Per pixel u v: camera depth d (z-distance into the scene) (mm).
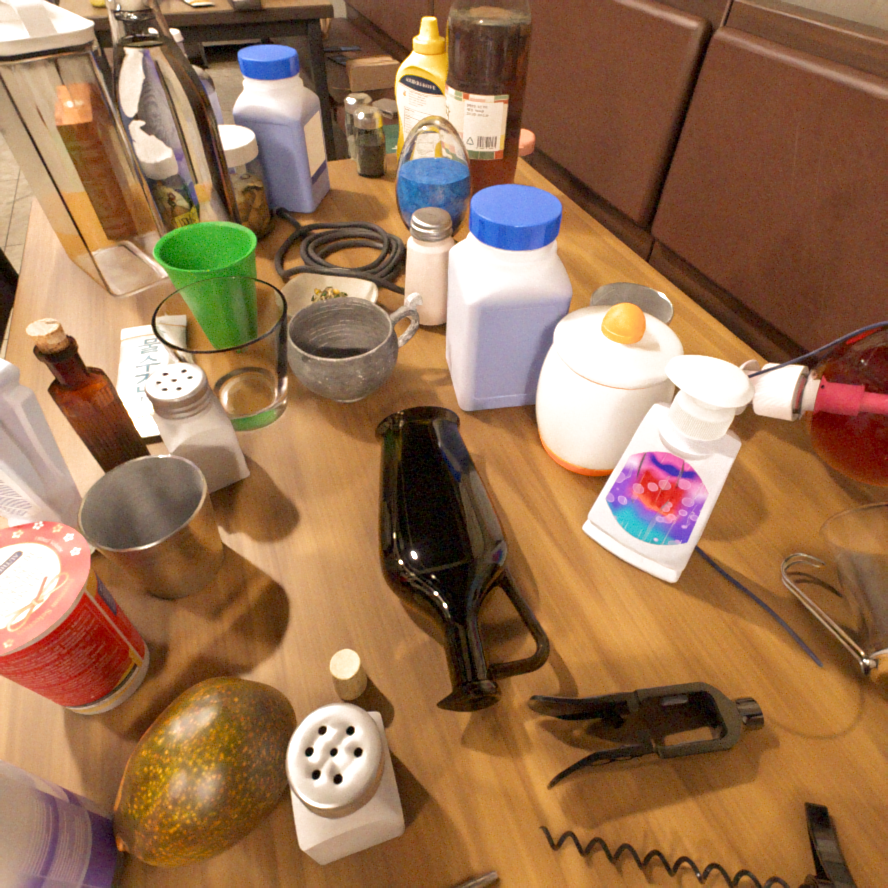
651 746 296
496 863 284
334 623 366
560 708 324
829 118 759
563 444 430
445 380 530
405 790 304
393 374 534
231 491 436
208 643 356
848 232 775
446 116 694
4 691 334
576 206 782
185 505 389
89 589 275
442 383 527
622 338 384
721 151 925
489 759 315
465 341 444
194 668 345
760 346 1000
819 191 796
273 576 388
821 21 774
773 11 826
